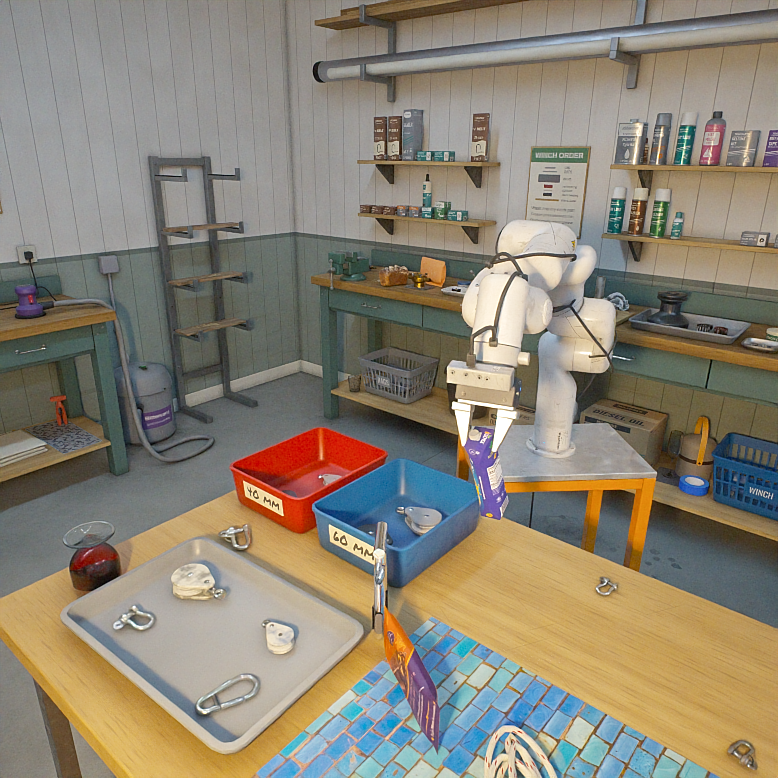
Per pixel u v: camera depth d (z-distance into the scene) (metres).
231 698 0.850
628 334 2.527
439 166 3.538
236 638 0.955
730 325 2.584
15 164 3.003
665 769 0.761
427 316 3.209
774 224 2.583
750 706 0.852
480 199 3.427
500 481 0.973
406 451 3.512
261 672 0.893
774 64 2.443
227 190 3.939
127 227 3.498
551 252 1.076
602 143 2.936
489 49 2.998
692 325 2.637
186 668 0.899
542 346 1.509
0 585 2.387
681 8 2.591
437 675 0.895
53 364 3.361
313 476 1.441
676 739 0.802
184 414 3.976
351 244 4.129
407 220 3.543
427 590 1.072
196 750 0.780
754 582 2.455
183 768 0.757
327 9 3.747
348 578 1.100
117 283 3.529
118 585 1.034
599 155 2.959
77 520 2.815
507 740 0.786
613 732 0.809
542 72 3.027
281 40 3.987
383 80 3.502
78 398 3.399
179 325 3.900
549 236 1.119
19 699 1.891
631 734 0.806
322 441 1.500
